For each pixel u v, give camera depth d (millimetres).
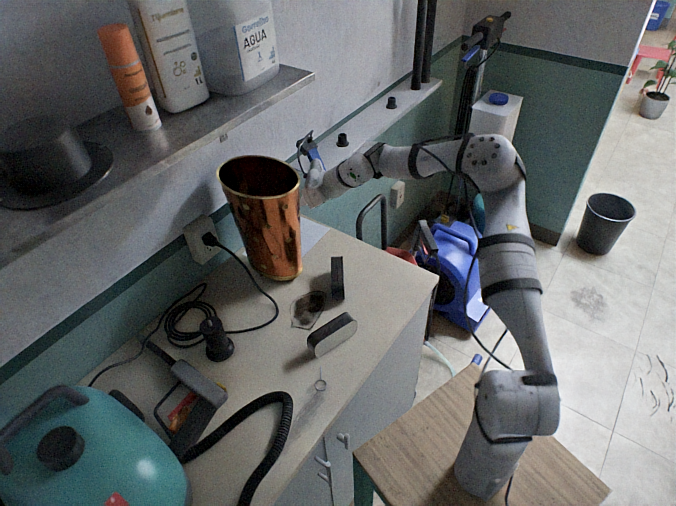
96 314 1039
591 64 1897
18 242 592
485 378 652
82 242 939
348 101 1566
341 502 1433
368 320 1164
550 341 2085
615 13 1739
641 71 4220
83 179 688
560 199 2353
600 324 2141
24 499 683
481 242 741
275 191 1219
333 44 1374
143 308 1153
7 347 887
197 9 786
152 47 753
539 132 2211
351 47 1456
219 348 1073
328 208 1745
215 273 1309
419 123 2145
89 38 791
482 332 2140
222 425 948
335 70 1434
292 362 1082
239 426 970
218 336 1045
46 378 991
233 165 1171
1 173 712
